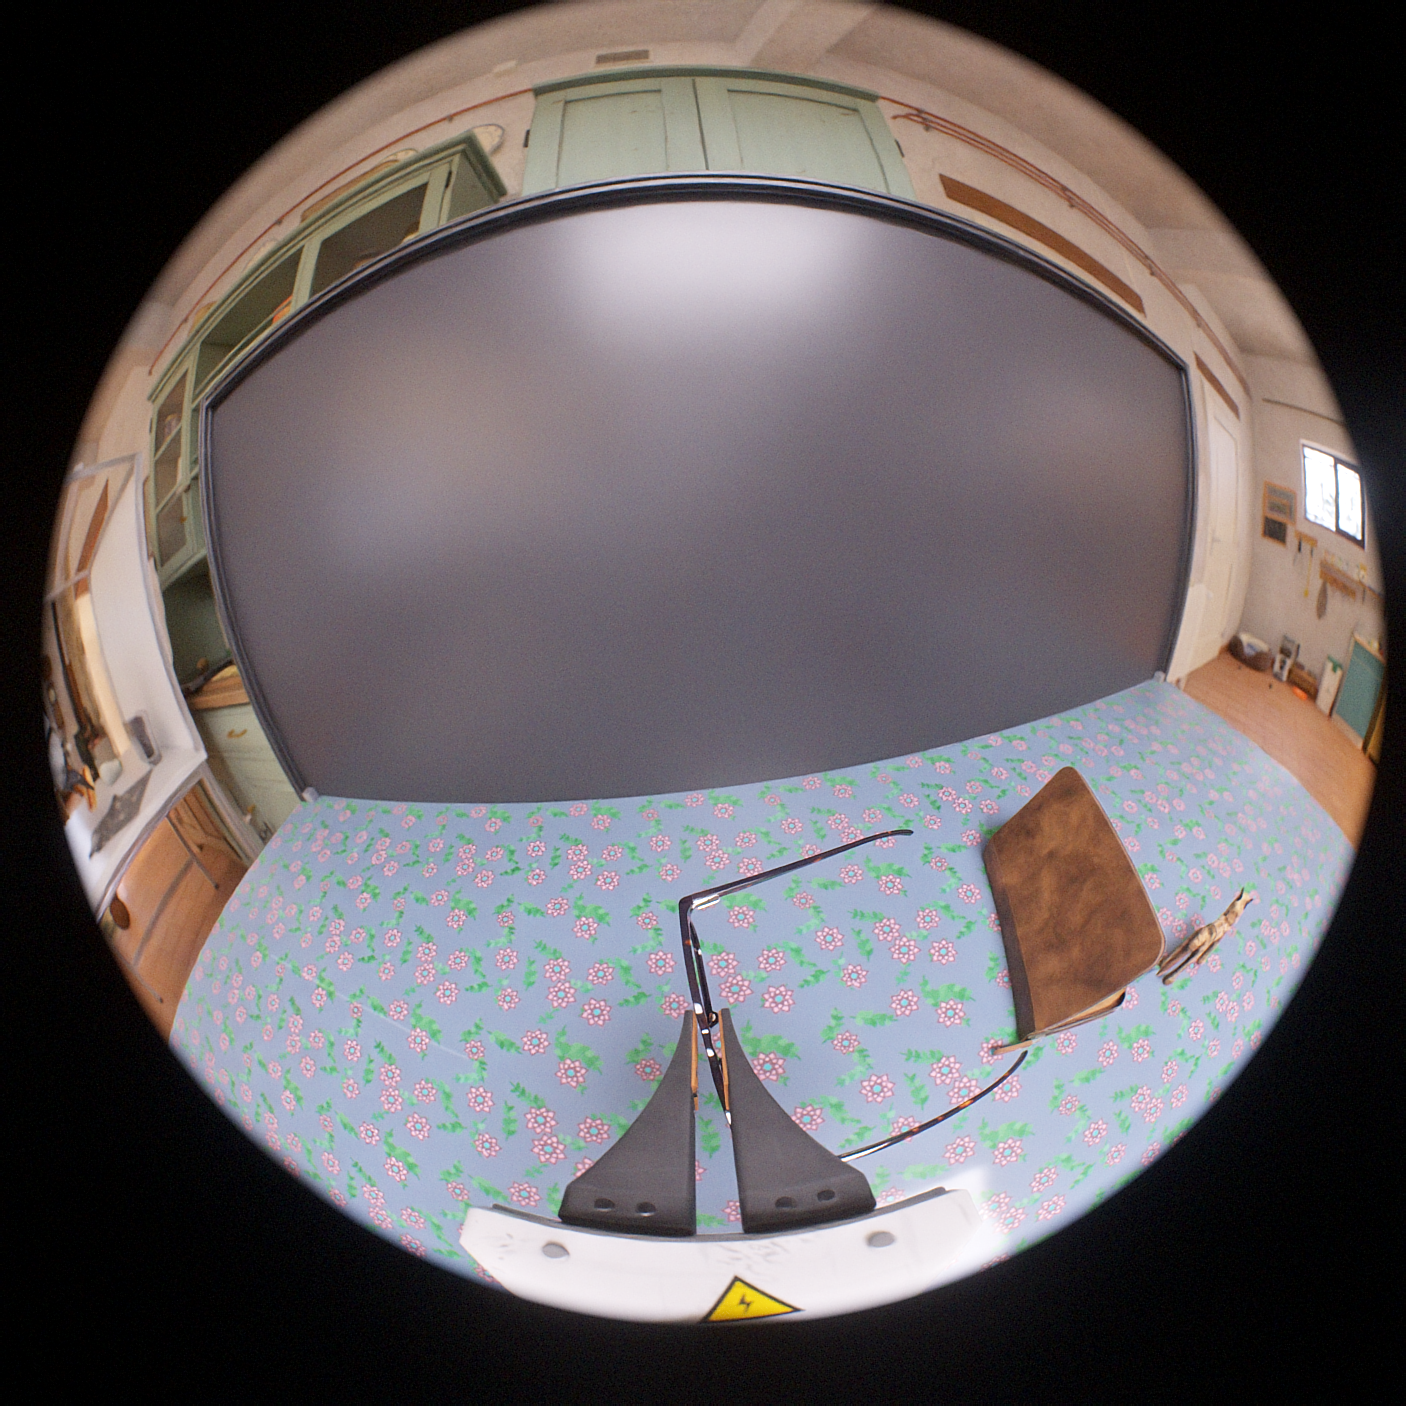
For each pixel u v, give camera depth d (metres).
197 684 0.504
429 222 0.363
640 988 0.232
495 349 0.252
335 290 0.166
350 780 0.401
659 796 0.437
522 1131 0.111
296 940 0.191
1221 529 1.220
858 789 0.415
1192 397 0.257
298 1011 0.122
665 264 0.239
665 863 0.349
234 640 0.287
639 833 0.386
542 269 0.226
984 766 0.411
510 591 0.337
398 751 0.389
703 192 0.204
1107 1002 0.112
